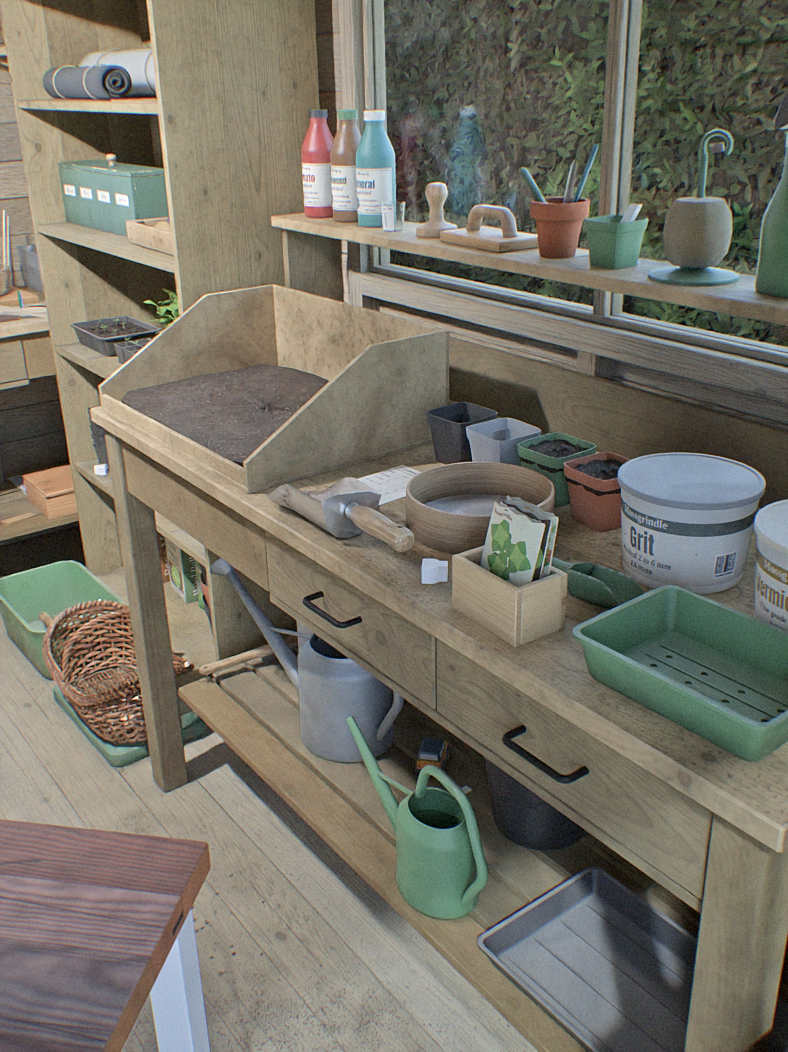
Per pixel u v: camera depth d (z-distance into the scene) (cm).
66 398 290.1
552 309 178.4
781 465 144.5
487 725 122.8
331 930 194.4
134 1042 172.7
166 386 203.6
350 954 189.0
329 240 219.7
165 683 223.4
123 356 261.3
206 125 201.8
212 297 205.9
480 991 151.5
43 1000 104.5
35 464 360.6
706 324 216.3
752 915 94.5
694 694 96.0
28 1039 100.3
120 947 110.7
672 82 211.5
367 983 182.9
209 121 201.9
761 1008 101.2
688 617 114.5
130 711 236.3
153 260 217.4
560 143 238.3
